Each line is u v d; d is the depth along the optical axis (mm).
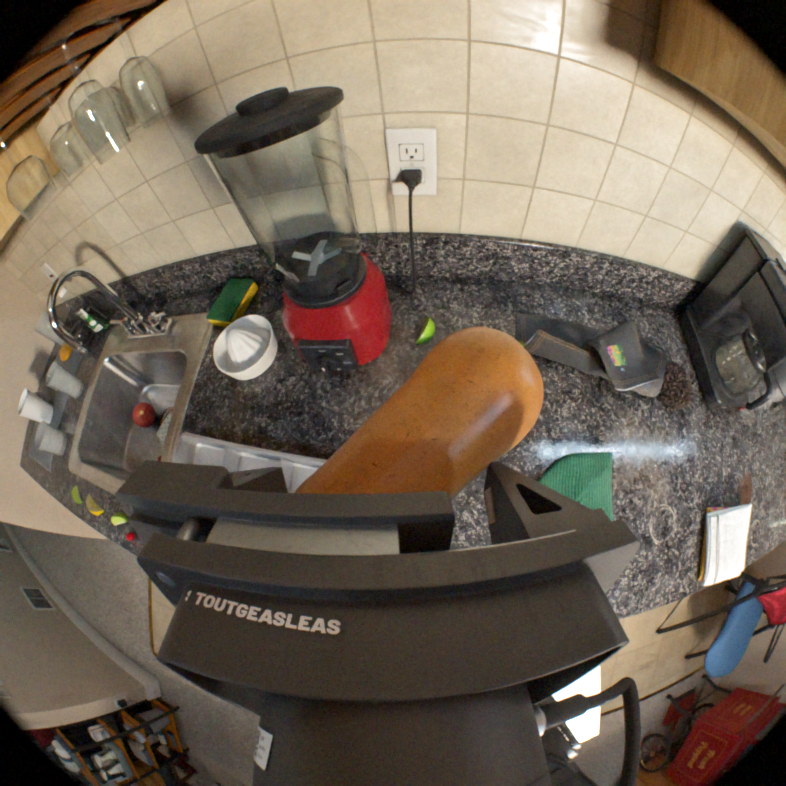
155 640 988
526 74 197
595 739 598
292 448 452
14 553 904
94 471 456
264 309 566
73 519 740
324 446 449
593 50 130
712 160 177
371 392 477
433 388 115
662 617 862
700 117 129
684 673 633
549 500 93
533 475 407
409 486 102
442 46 182
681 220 309
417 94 251
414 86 240
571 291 528
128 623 1013
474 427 109
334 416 467
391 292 552
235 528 55
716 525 298
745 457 348
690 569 300
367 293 397
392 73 224
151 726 515
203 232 465
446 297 538
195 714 789
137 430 679
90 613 995
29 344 551
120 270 527
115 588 1103
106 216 365
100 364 575
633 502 369
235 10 101
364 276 388
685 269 399
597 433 419
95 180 275
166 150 282
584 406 438
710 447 376
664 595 295
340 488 102
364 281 392
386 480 101
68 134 150
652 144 218
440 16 142
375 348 462
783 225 158
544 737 173
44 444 501
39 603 692
